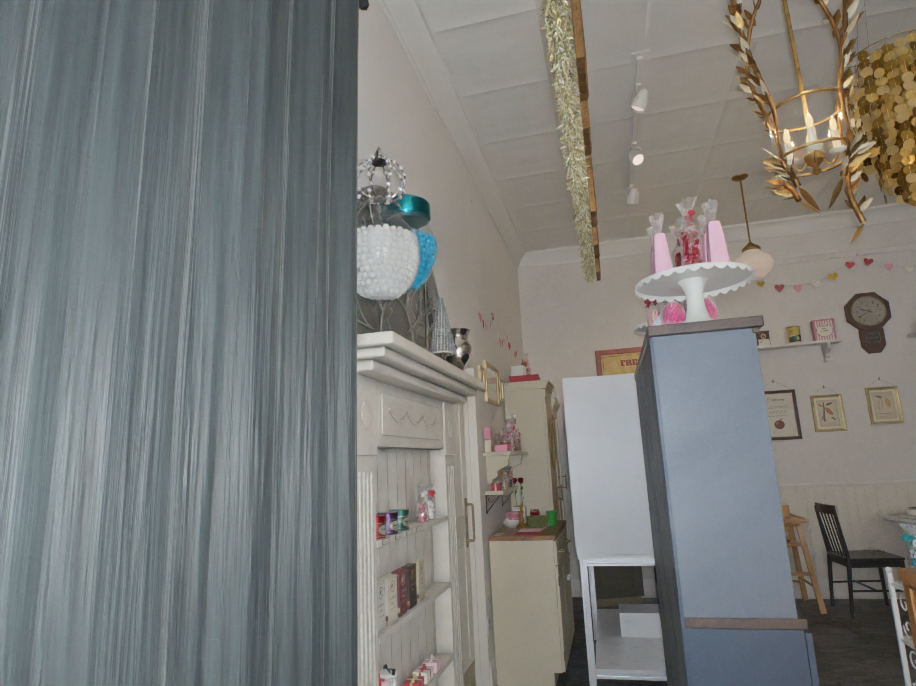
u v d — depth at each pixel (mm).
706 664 1672
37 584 705
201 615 1009
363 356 1751
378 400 1983
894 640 4031
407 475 2398
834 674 3493
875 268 5618
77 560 789
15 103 768
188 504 1041
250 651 1171
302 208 1495
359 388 1811
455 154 3948
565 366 6215
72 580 783
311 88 1563
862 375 5482
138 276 980
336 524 1544
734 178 4872
